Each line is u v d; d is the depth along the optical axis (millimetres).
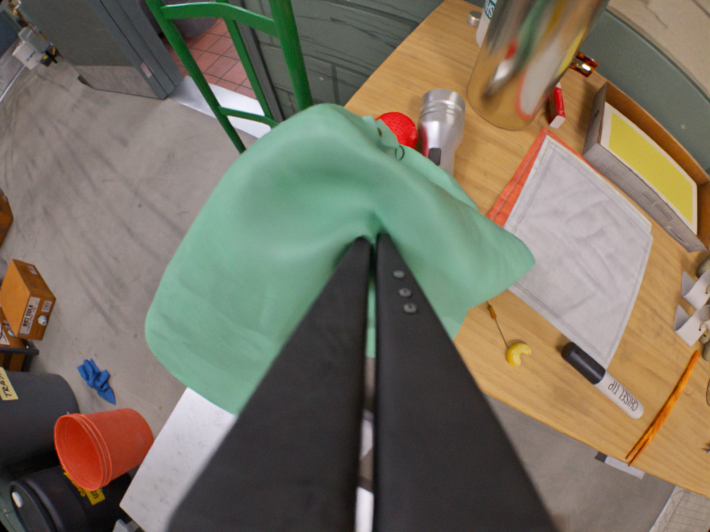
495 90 254
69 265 1232
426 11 427
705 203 249
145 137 1381
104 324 1159
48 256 1251
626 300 248
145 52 1124
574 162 283
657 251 262
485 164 288
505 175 285
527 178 280
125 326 1156
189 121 1384
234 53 1492
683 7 142
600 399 232
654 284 254
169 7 339
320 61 704
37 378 900
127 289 1194
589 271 257
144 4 1269
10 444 557
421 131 266
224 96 1404
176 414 408
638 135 284
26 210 1340
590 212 270
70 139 1441
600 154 263
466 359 248
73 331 1152
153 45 1128
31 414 734
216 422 406
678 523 743
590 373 222
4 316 1040
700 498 757
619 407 220
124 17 879
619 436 220
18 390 725
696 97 227
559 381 239
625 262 257
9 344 939
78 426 827
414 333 58
